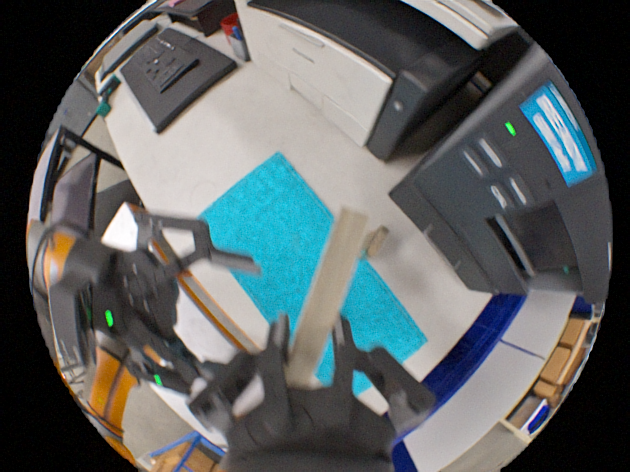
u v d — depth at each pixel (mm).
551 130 95
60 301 51
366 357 137
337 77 326
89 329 74
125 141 483
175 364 141
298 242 468
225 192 473
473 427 299
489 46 227
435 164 267
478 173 203
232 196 472
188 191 475
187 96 460
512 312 463
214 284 462
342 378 114
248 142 487
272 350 140
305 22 252
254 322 458
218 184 478
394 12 260
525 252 235
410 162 491
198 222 152
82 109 1143
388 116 329
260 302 457
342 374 114
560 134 88
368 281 465
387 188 485
